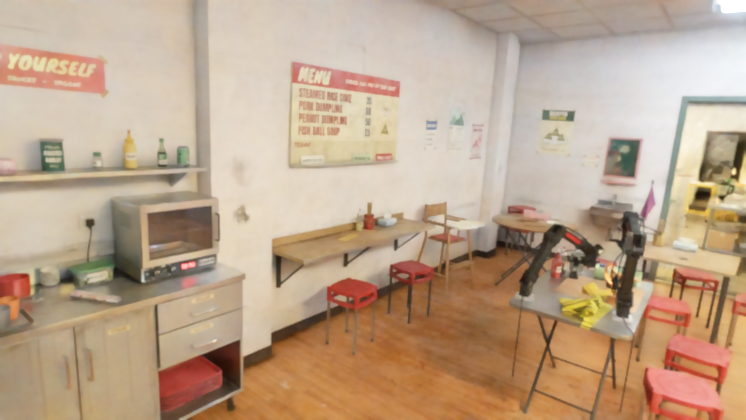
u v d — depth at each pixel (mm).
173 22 2421
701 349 2620
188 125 2582
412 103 4291
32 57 1971
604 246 5653
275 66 2986
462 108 5072
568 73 5687
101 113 2221
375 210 4113
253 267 2934
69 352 1791
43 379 1735
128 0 2232
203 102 2546
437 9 4357
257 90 2733
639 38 5151
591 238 5741
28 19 1940
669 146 5087
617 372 3201
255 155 2801
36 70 1989
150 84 2381
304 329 3608
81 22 2093
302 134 3248
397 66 4014
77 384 1835
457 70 4846
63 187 2146
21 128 1983
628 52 5237
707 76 4794
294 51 3089
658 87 5088
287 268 3374
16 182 2001
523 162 6197
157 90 2414
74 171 2052
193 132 2613
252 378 2889
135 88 2326
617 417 2686
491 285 4871
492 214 5865
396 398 2758
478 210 5857
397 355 3276
